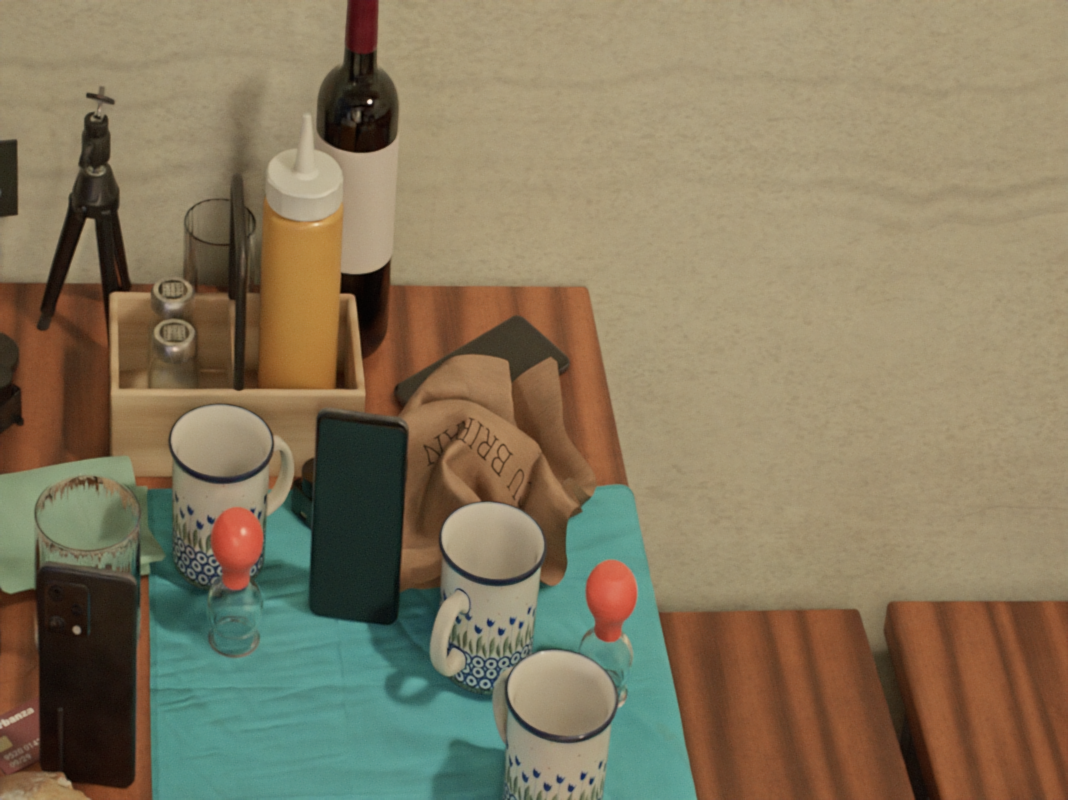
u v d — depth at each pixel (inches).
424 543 100.40
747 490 120.27
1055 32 112.55
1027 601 122.40
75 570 88.29
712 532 120.99
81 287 110.29
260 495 97.41
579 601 100.12
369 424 94.83
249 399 101.83
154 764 92.64
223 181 110.87
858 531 121.91
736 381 117.82
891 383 118.82
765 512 120.88
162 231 111.49
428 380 103.13
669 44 110.68
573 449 103.26
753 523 121.05
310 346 102.65
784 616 120.25
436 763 93.86
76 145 109.41
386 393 107.41
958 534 122.63
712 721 115.36
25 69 107.77
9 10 106.65
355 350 104.04
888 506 121.53
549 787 89.82
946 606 121.65
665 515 120.31
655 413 118.02
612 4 109.63
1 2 106.47
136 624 89.02
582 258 114.36
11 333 107.88
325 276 101.68
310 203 100.18
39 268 111.53
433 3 108.68
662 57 110.89
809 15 110.88
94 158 104.66
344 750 93.89
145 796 91.66
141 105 109.02
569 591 100.43
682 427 118.48
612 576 94.64
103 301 106.57
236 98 109.39
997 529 122.77
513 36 109.70
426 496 100.19
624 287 115.19
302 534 101.26
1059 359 119.34
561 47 110.16
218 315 105.90
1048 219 116.28
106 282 105.98
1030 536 123.15
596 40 110.21
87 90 108.47
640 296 115.47
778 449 119.56
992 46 112.48
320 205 100.34
